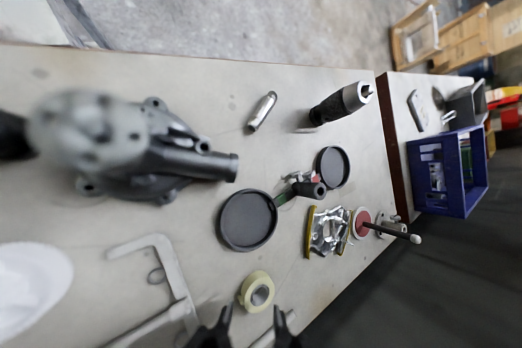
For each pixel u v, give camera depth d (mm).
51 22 259
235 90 228
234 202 219
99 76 159
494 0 3115
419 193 488
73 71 151
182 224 193
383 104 468
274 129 258
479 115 745
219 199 214
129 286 168
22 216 135
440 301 293
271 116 256
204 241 205
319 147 307
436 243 427
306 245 281
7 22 238
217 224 213
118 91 166
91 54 157
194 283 198
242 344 227
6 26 237
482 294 287
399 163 473
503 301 269
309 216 286
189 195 197
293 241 274
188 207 196
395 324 277
